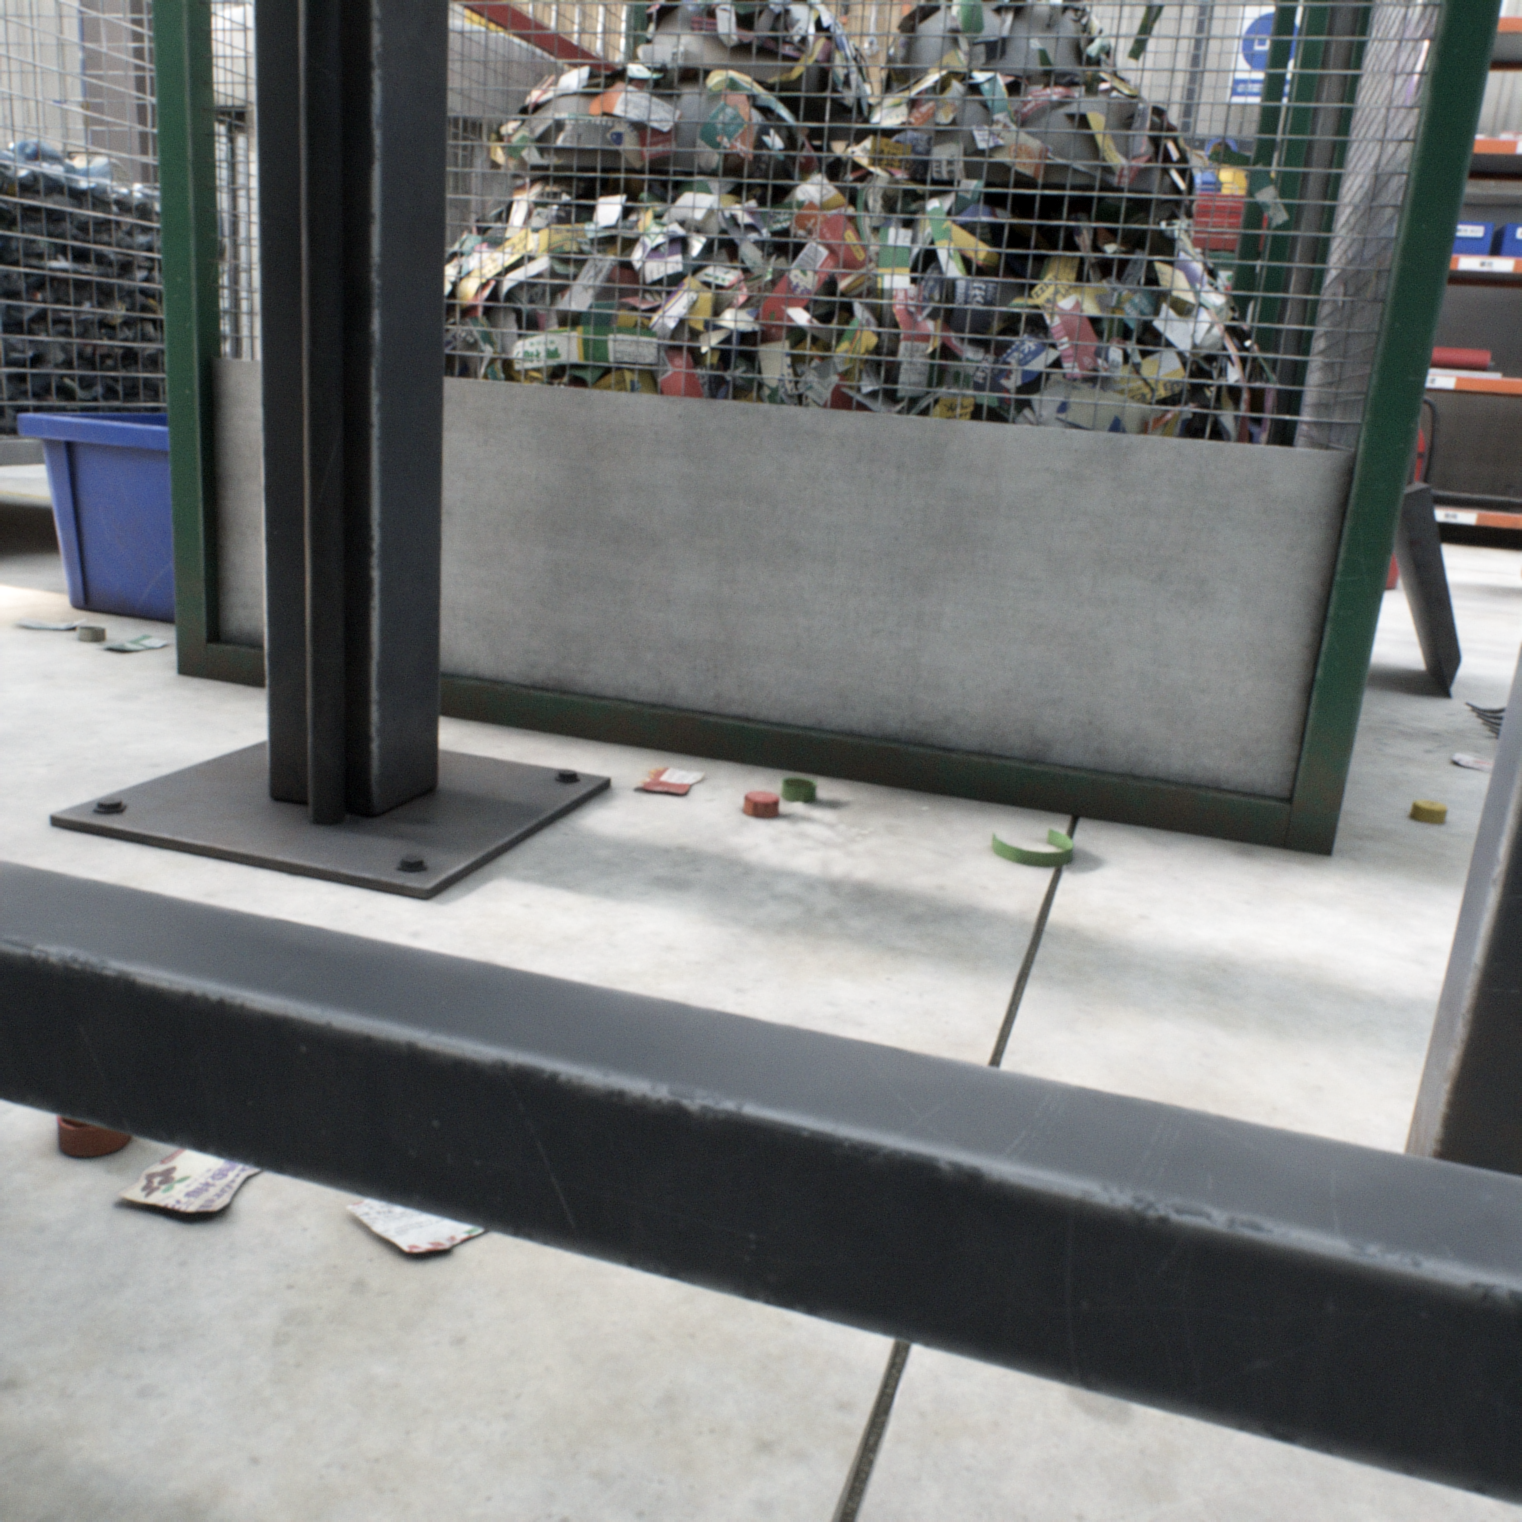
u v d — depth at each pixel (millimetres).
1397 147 1359
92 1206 596
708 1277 316
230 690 1488
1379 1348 272
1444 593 1948
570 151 1488
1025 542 1249
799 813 1218
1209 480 1191
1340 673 1175
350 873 971
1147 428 1303
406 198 997
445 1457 475
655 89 1488
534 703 1413
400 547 1060
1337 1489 492
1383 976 957
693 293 1384
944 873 1094
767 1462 484
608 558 1374
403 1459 473
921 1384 528
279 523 1048
